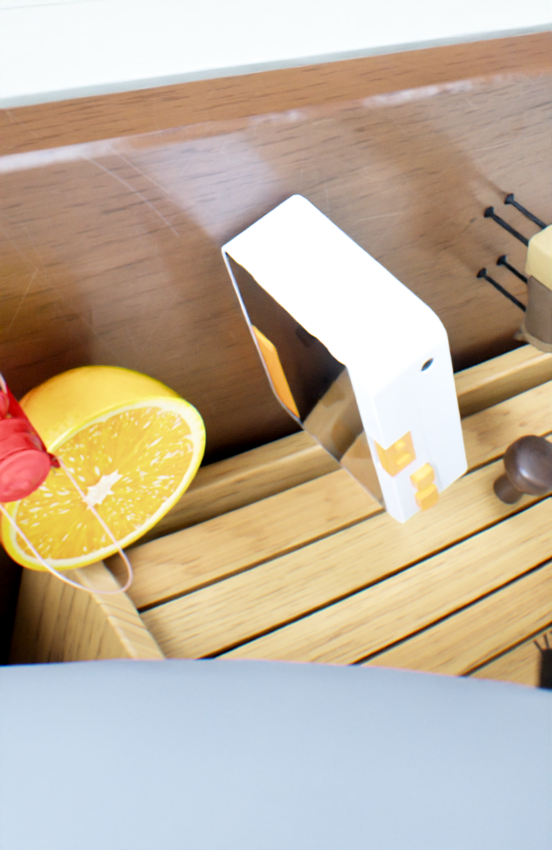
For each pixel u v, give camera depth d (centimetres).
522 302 62.9
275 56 50.8
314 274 43.8
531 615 52.9
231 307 48.0
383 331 41.9
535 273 54.8
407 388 42.4
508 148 54.8
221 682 5.1
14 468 32.6
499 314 62.0
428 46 56.5
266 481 52.4
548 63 54.4
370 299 42.8
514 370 62.1
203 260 45.6
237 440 52.9
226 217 45.2
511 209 57.6
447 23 58.2
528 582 53.6
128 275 43.5
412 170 51.1
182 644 44.3
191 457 43.9
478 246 57.4
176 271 45.0
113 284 43.2
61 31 47.9
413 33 56.2
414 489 46.9
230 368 50.0
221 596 46.5
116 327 44.4
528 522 55.5
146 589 45.5
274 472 52.4
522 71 53.1
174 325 46.4
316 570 49.1
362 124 47.5
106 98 42.3
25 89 43.7
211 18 52.3
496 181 55.5
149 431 41.5
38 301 41.3
